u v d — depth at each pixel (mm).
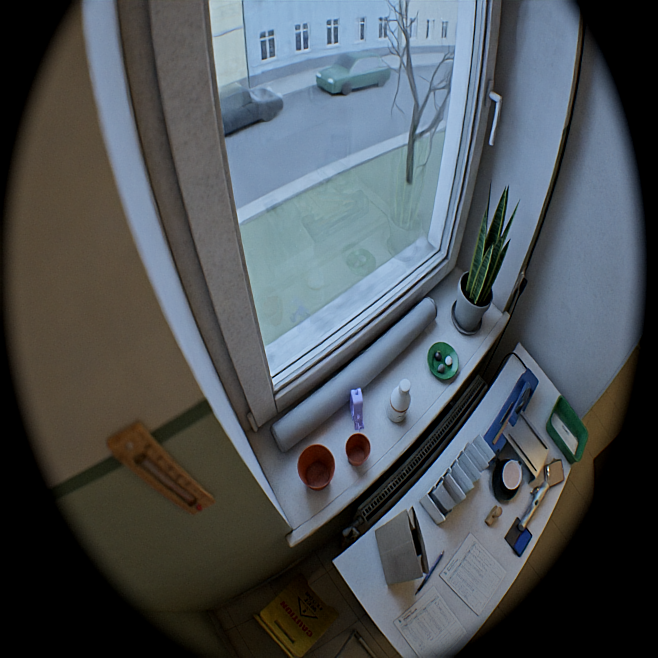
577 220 728
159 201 400
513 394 883
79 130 91
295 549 930
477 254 893
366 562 666
